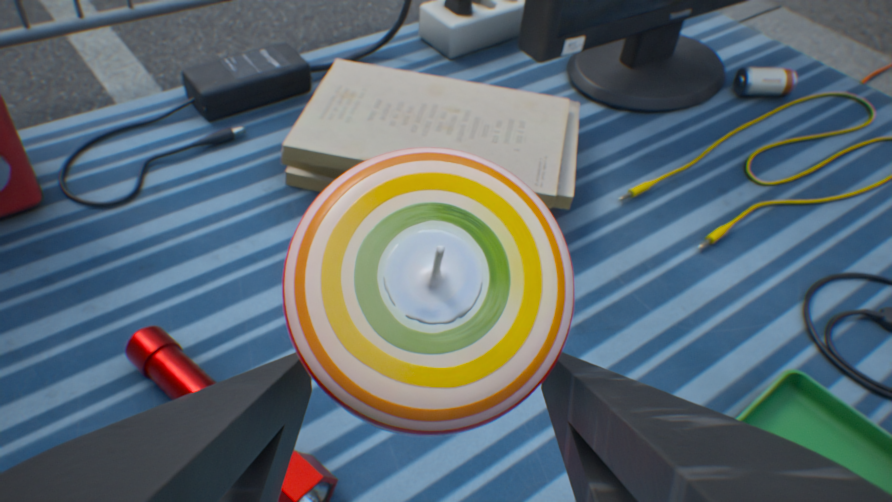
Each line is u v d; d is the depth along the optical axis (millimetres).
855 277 519
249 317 451
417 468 385
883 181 601
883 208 581
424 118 545
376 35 726
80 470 83
